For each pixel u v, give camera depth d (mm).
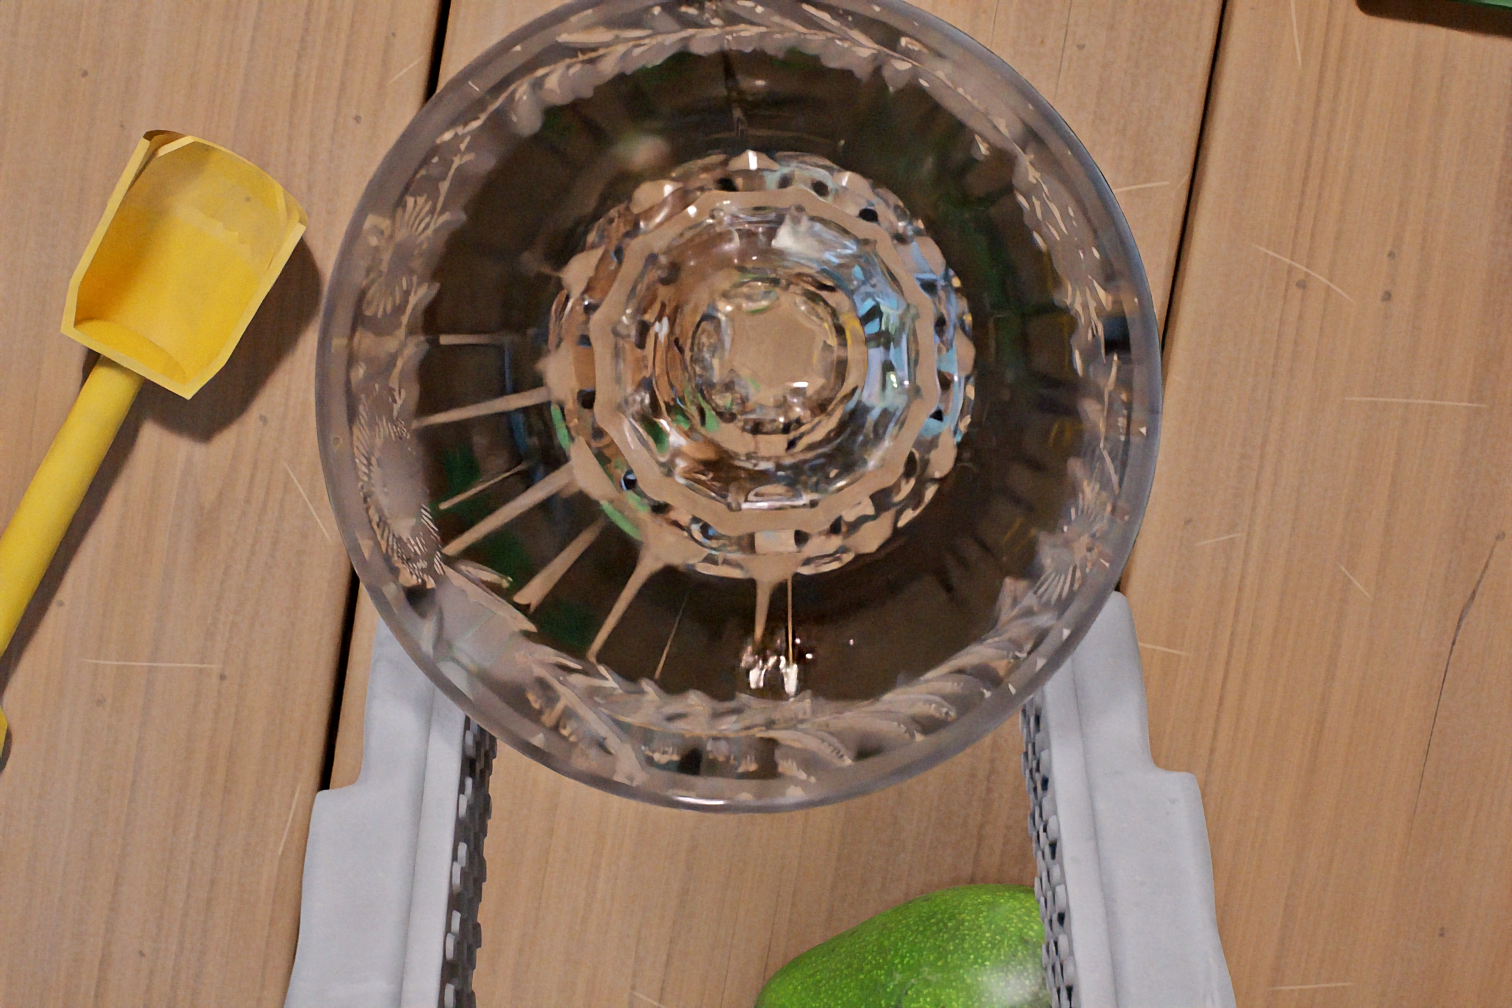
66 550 591
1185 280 606
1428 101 601
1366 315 608
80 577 592
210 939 607
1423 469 614
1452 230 606
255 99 580
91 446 573
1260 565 614
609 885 613
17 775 598
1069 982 225
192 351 580
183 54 577
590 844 611
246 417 590
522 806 608
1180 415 607
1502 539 618
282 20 578
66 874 602
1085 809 237
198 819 603
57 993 606
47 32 574
